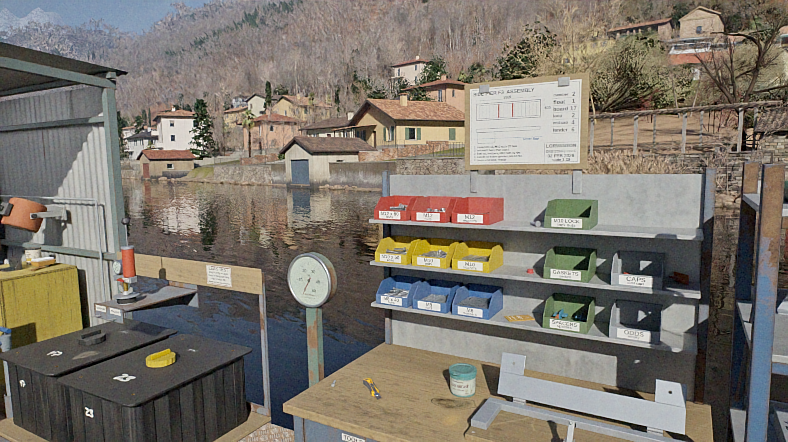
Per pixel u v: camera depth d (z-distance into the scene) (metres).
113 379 2.409
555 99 1.860
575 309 1.917
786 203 1.264
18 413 2.744
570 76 1.826
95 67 3.277
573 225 1.726
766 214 1.158
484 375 1.997
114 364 2.590
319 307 2.547
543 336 1.997
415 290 2.154
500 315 1.973
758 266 1.177
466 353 2.174
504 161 1.981
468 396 1.815
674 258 1.738
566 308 1.934
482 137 2.015
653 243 1.766
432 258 2.011
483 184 2.054
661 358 1.793
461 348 2.183
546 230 1.770
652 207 1.755
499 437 1.519
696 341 1.660
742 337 1.640
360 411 1.729
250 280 2.768
